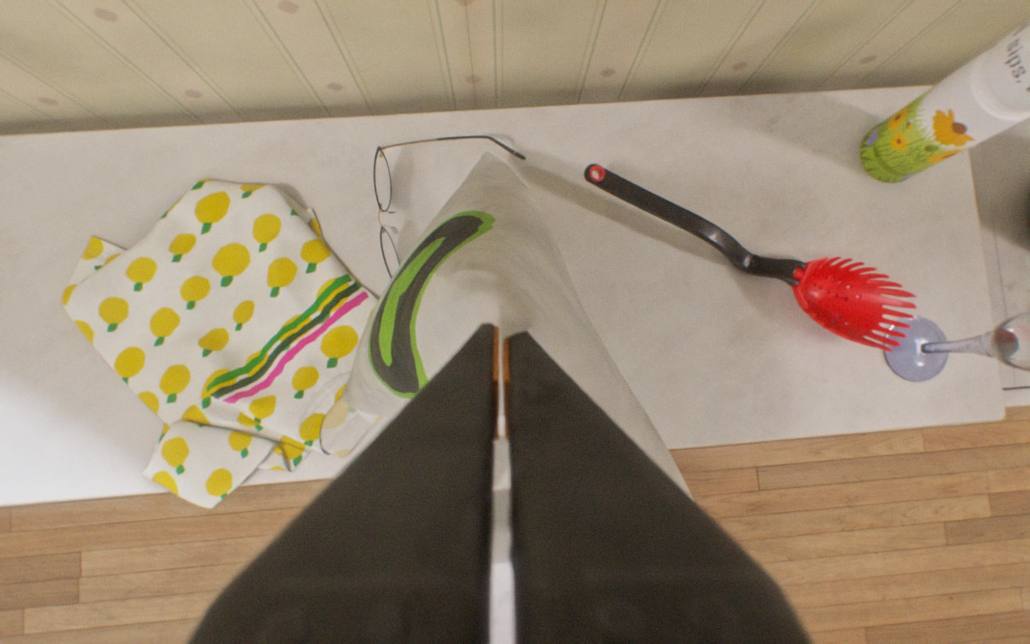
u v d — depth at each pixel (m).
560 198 0.530
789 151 0.543
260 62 0.457
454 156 0.528
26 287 0.502
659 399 0.519
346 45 0.443
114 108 0.511
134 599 1.236
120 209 0.511
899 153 0.499
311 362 0.489
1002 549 1.329
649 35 0.462
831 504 1.320
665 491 0.078
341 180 0.522
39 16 0.384
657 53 0.490
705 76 0.536
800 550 1.309
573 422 0.094
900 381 0.530
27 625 1.223
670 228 0.532
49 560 1.235
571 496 0.076
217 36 0.420
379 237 0.519
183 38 0.419
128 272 0.488
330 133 0.525
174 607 1.239
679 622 0.058
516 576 0.068
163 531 1.250
